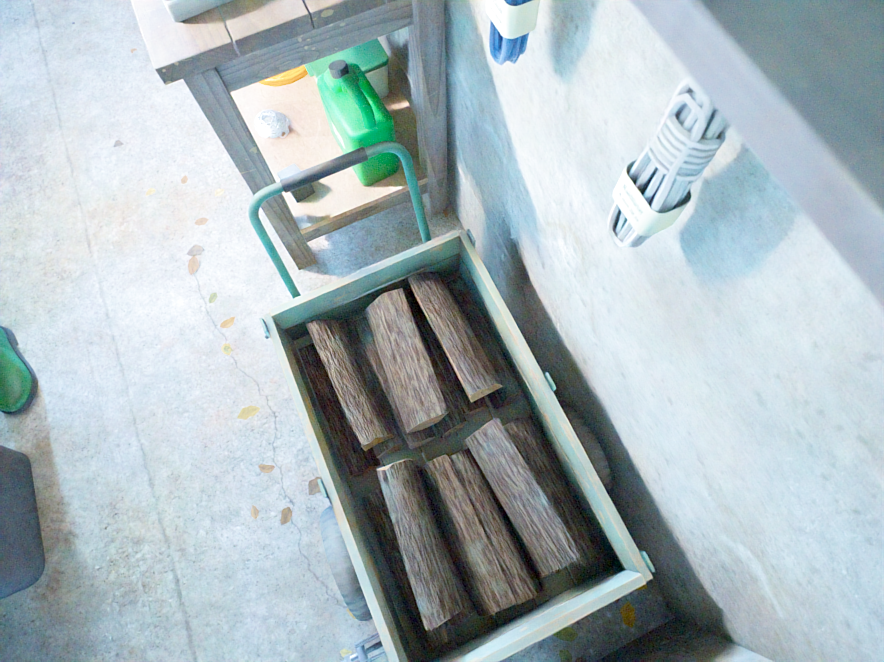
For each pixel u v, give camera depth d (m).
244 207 1.691
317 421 1.166
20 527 1.297
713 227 0.581
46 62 1.943
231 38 0.900
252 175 1.173
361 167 1.385
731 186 0.532
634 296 0.810
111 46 1.958
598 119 0.705
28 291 1.617
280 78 1.589
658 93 0.576
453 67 1.141
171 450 1.432
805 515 0.634
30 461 1.436
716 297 0.625
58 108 1.864
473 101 1.113
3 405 1.443
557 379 1.362
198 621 1.286
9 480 1.321
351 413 1.102
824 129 0.160
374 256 1.612
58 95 1.885
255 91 1.607
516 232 1.198
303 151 1.523
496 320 1.205
